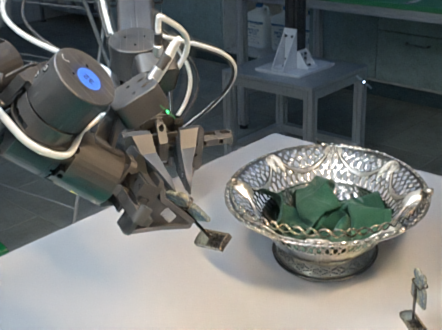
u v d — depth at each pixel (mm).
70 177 659
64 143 634
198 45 1004
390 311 955
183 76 4686
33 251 1132
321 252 978
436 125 3703
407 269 1051
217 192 1316
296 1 2880
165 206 714
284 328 927
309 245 920
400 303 971
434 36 3761
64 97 596
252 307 973
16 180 3205
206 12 4826
